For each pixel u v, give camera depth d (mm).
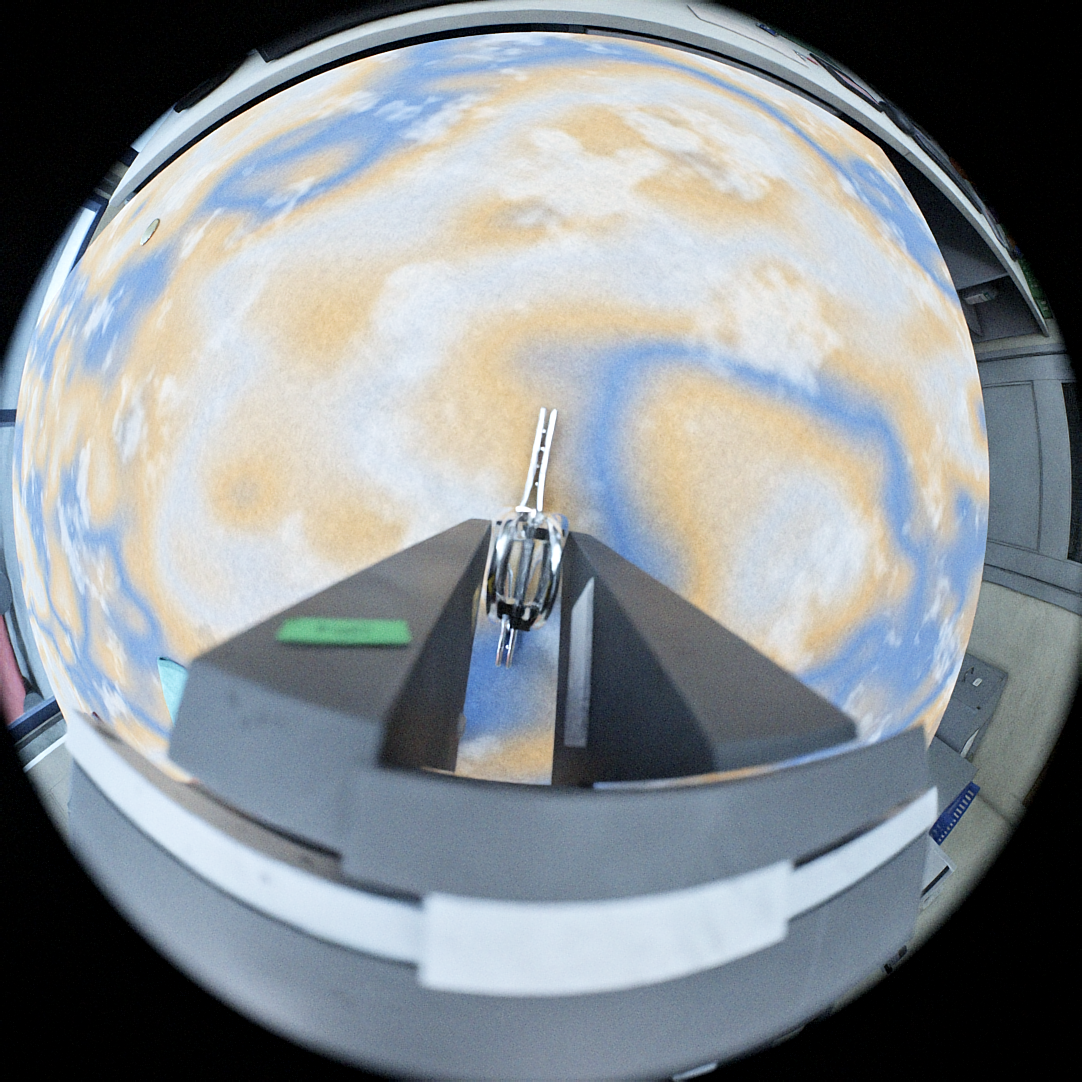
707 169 123
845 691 173
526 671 161
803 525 155
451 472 148
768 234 130
